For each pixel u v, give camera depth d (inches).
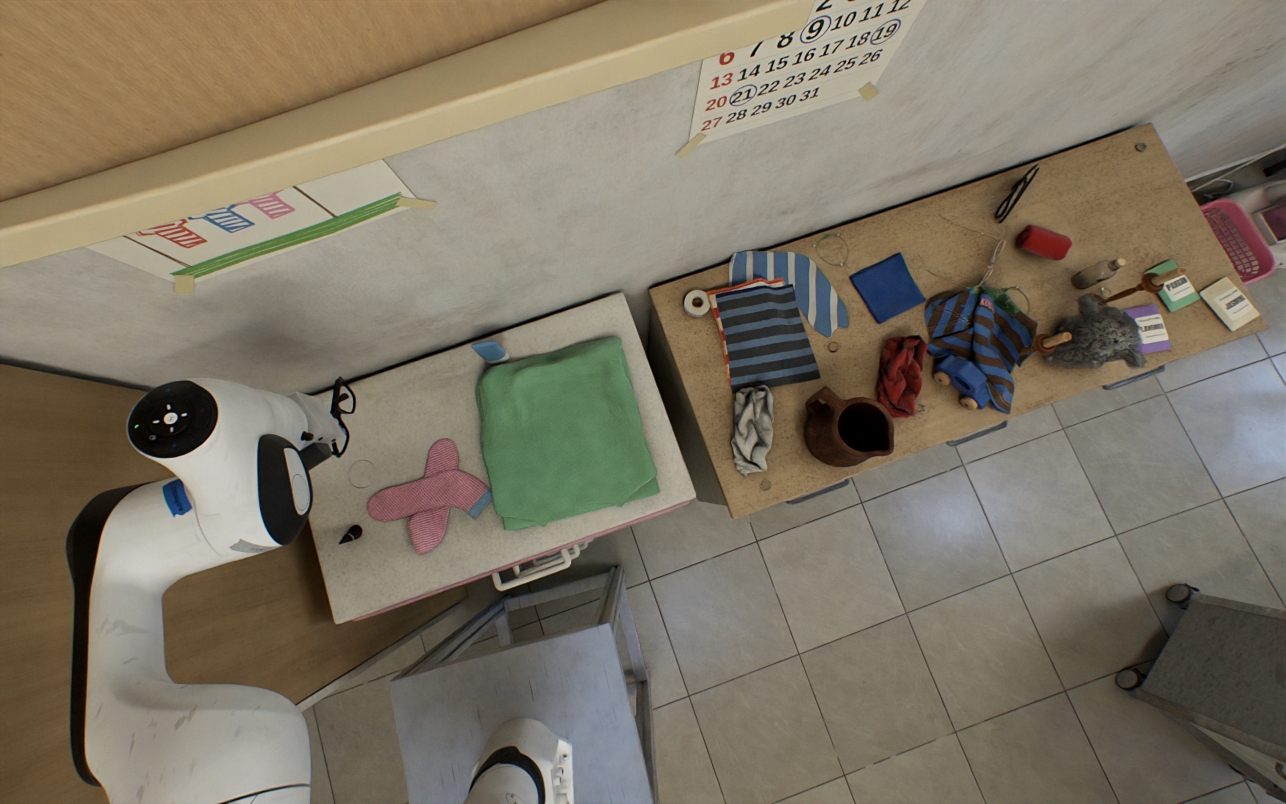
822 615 74.64
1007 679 73.47
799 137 32.04
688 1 8.45
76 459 28.04
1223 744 63.73
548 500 41.63
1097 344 40.85
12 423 25.86
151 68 6.82
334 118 8.09
